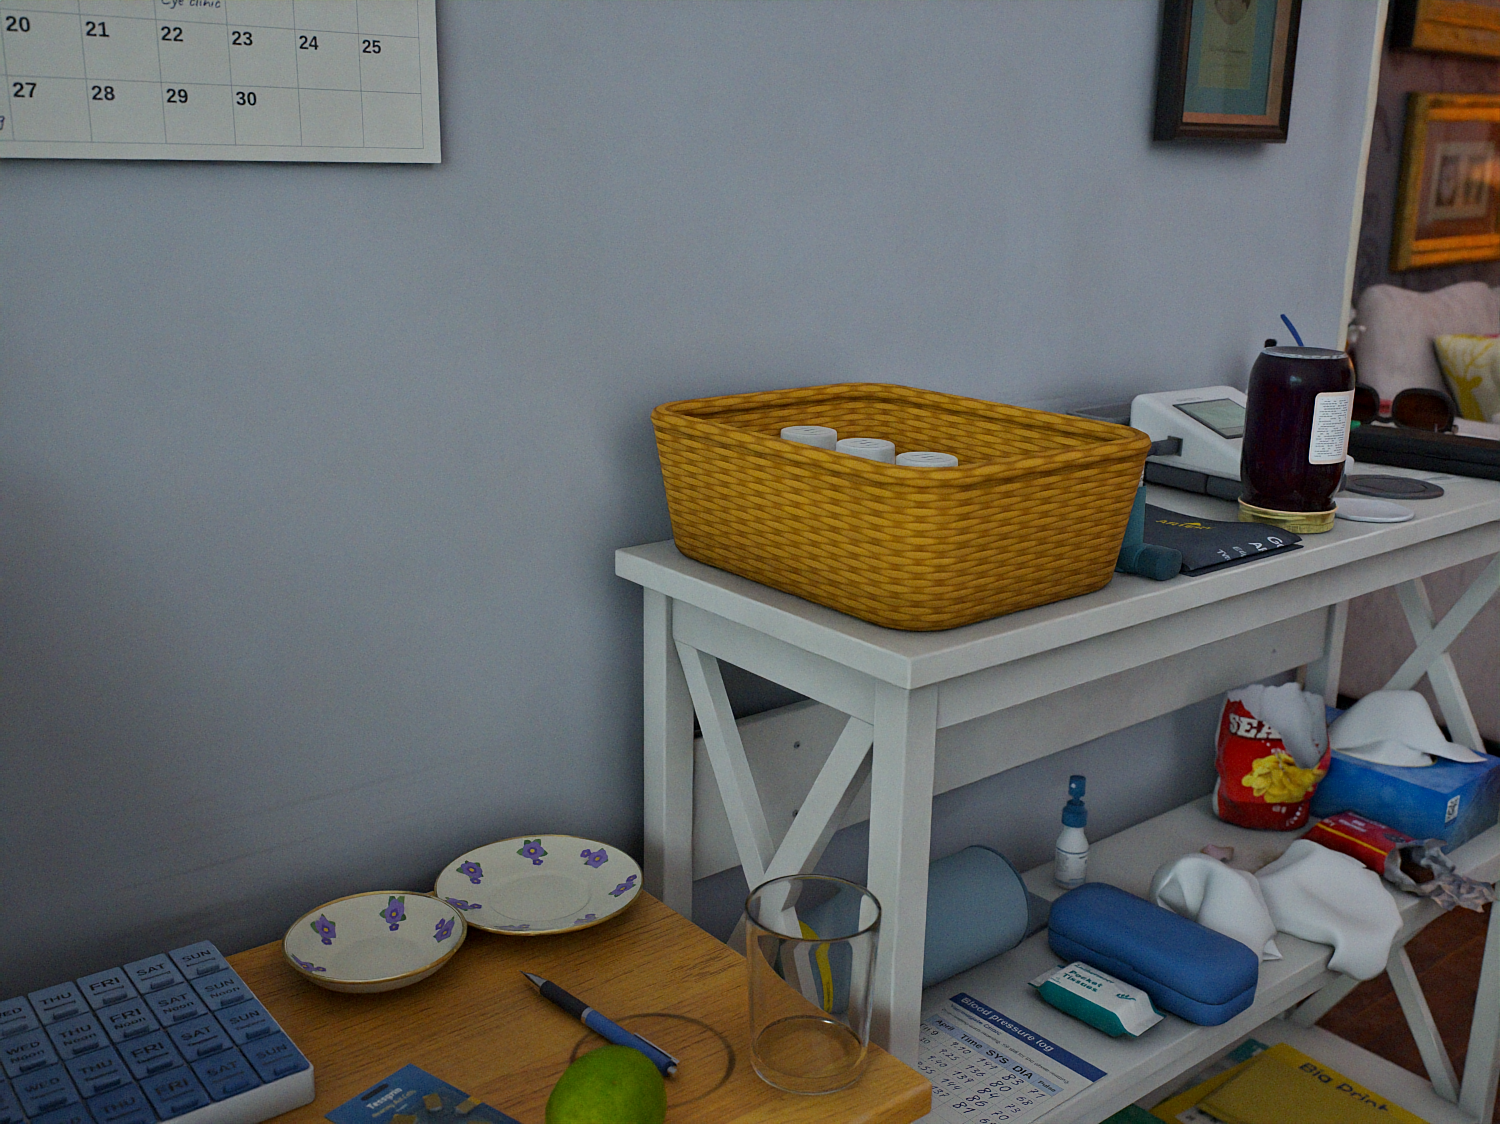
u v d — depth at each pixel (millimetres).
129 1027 819
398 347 948
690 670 1063
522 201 981
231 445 893
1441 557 1289
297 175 883
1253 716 1509
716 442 965
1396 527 1171
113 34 795
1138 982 1228
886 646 860
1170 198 1417
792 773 1195
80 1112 746
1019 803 1475
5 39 764
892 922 920
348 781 993
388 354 944
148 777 905
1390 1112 1618
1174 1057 1182
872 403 1160
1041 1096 1104
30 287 804
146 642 887
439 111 930
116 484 855
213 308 869
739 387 1132
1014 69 1245
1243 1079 1660
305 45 861
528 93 966
